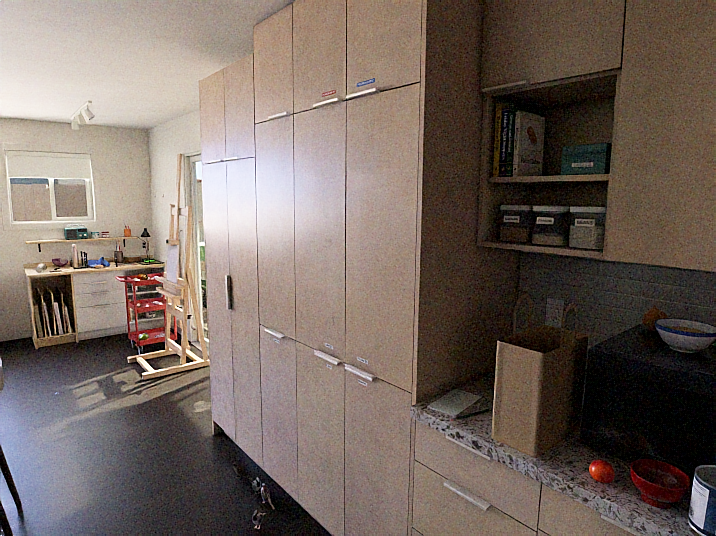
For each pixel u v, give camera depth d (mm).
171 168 5079
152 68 2935
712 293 1359
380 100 1543
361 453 1800
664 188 1159
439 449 1473
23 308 5053
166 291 4379
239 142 2383
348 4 1626
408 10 1411
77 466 2671
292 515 2289
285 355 2202
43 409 3382
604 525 1073
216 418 2993
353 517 1882
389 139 1527
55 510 2285
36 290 5104
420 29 1381
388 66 1500
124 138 5512
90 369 4189
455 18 1441
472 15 1492
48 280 5168
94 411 3368
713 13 1044
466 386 1681
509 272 1815
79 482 2519
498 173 1590
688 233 1127
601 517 1056
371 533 1795
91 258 5437
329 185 1808
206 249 2864
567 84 1369
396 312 1574
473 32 1505
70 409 3392
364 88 1600
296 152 1972
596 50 1256
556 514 1169
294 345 2128
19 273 4992
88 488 2469
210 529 2180
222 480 2568
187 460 2759
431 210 1474
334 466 1958
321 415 2001
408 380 1557
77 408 3410
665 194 1159
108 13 2036
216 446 2922
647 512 994
